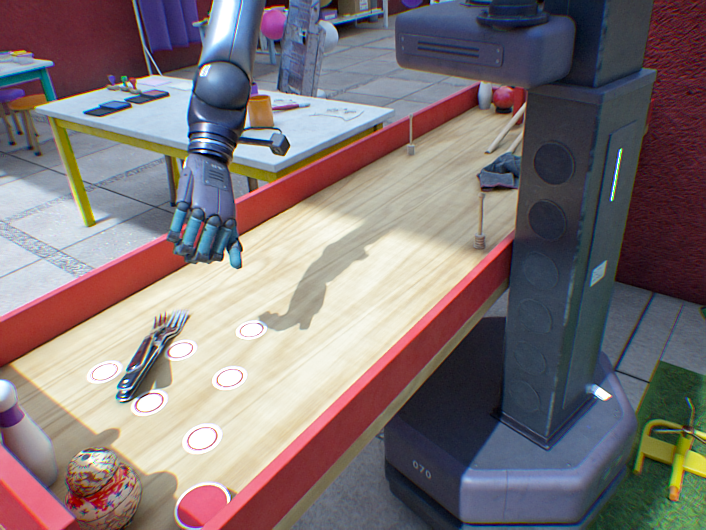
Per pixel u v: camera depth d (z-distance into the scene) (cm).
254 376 79.1
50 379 80.8
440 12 79.6
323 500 127.9
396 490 122.3
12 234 257.3
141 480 64.7
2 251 243.0
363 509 125.4
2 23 427.9
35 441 61.6
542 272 91.2
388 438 114.8
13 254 240.0
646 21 77.8
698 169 165.2
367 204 125.9
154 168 320.7
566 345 95.2
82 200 252.8
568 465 102.0
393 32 682.4
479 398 117.7
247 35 74.8
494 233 111.1
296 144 170.0
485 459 104.3
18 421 59.9
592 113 74.7
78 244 244.4
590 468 101.5
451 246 107.6
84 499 55.1
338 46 620.1
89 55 488.7
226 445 68.6
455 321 83.5
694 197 169.3
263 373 79.6
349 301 93.7
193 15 520.9
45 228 260.5
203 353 84.1
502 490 100.5
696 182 167.1
